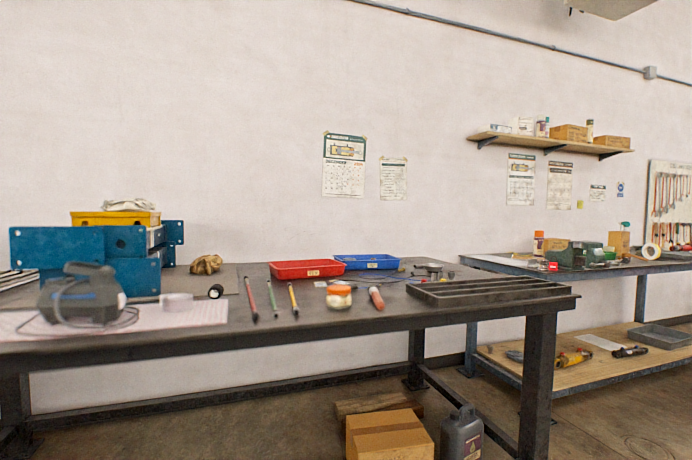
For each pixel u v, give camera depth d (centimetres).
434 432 178.5
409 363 225.3
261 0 195.0
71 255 106.4
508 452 146.8
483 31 245.8
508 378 208.5
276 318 96.2
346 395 213.9
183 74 184.0
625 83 303.5
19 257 101.9
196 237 191.4
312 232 213.9
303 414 193.0
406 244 237.1
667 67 323.1
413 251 239.3
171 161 184.8
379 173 226.8
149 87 178.9
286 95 203.2
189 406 179.0
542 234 232.9
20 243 101.8
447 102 241.1
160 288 117.0
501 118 258.2
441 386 195.9
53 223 168.4
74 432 172.0
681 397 212.3
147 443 165.8
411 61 229.6
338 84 213.5
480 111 251.2
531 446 133.2
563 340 263.6
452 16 238.2
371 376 214.5
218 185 193.6
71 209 170.7
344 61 213.9
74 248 106.6
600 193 300.3
